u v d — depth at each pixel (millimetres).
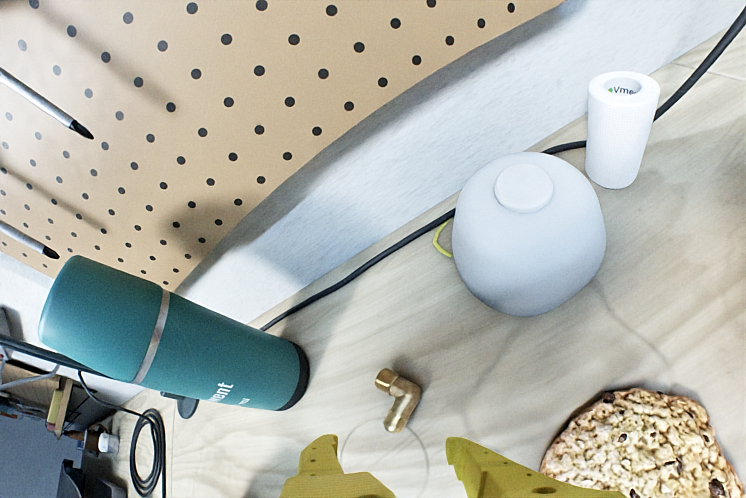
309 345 252
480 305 166
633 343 88
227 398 176
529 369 127
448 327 175
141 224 169
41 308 245
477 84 145
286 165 160
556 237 103
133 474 393
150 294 140
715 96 68
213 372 160
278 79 116
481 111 162
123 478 439
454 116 166
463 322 169
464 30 99
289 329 281
